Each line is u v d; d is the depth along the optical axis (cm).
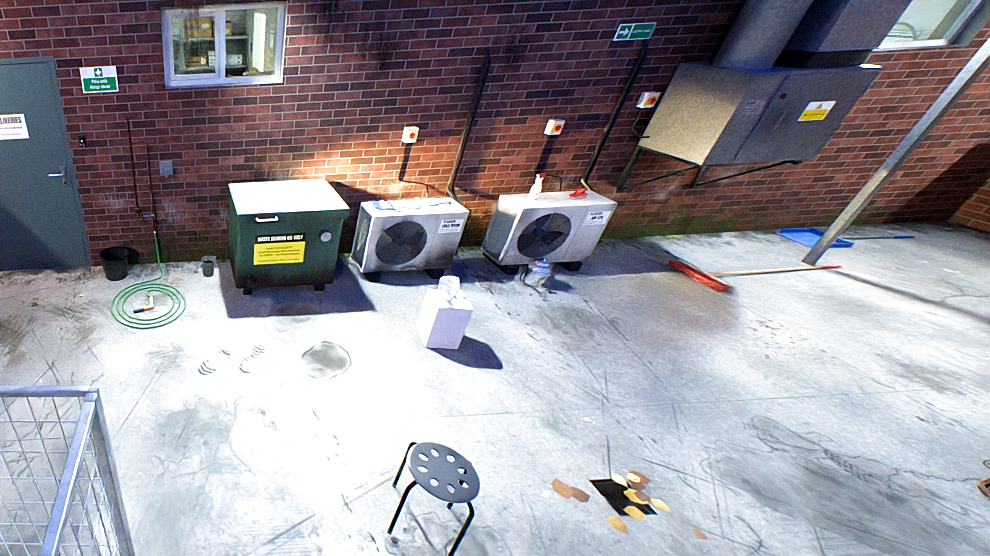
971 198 446.2
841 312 348.3
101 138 387.1
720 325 342.0
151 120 380.0
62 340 361.8
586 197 391.6
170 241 445.4
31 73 357.1
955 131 408.6
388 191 423.2
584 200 386.6
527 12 344.5
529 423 275.1
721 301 366.2
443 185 421.7
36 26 339.0
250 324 368.2
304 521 230.9
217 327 366.9
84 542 226.9
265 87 368.4
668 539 215.9
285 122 384.6
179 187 414.2
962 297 357.0
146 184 411.5
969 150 419.3
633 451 256.0
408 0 337.5
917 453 247.3
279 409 292.8
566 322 352.8
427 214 379.4
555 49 359.6
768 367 304.5
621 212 443.8
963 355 305.8
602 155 410.3
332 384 309.1
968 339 318.1
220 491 246.8
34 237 438.4
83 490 250.9
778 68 325.4
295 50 353.9
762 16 314.1
